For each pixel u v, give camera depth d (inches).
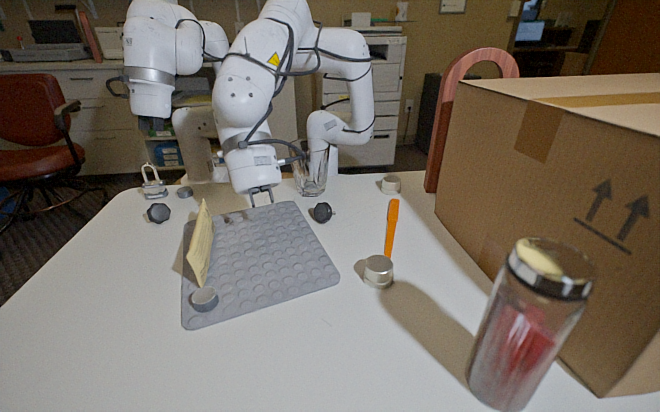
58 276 17.56
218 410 11.29
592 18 184.02
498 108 15.12
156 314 15.14
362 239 20.37
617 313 10.43
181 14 21.84
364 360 12.94
